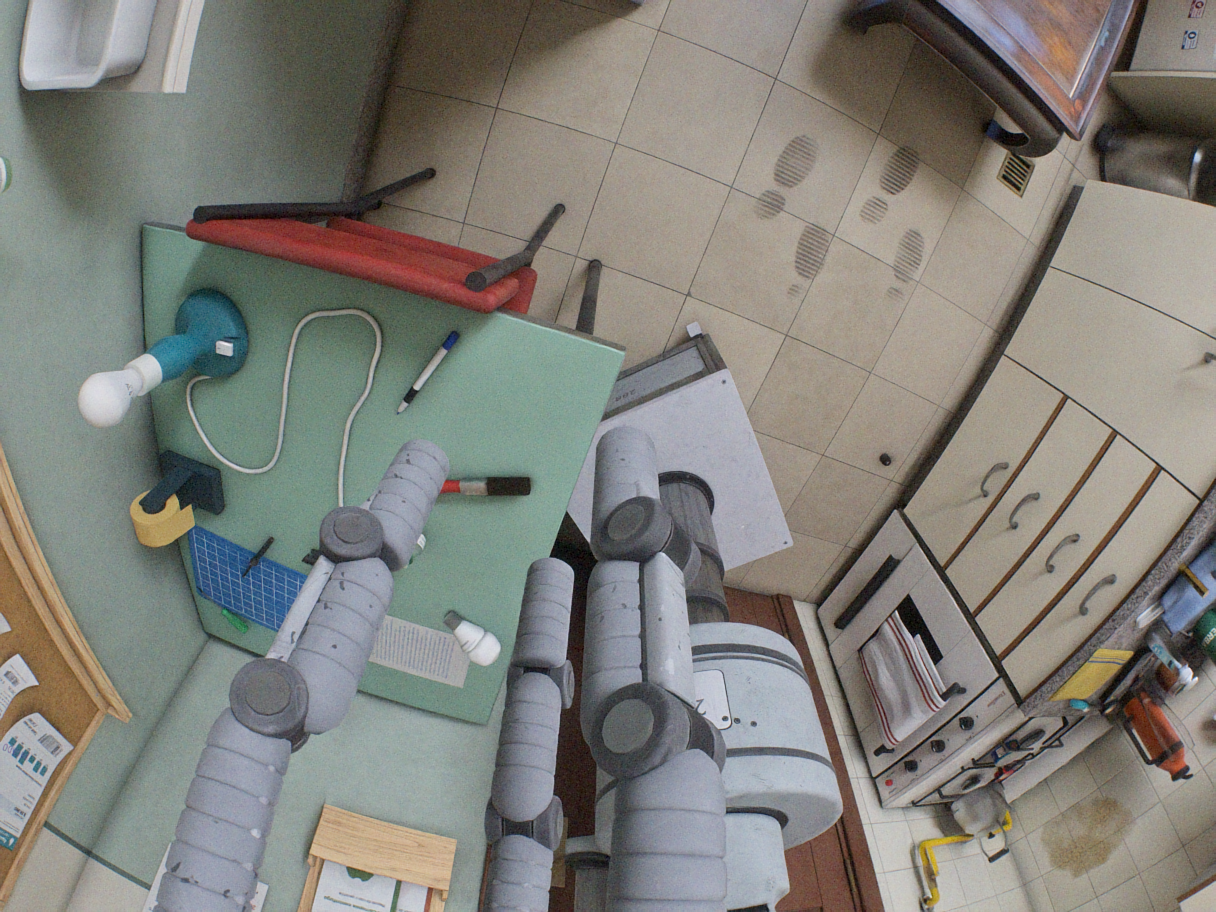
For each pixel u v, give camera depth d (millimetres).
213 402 614
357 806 809
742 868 458
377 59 886
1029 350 1117
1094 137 929
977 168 1044
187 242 493
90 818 482
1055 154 983
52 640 438
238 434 642
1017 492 1075
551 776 116
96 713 532
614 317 1312
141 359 428
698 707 585
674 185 1132
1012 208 1088
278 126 689
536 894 94
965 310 1260
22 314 328
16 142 235
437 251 795
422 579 780
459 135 1064
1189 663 752
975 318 1270
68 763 443
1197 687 712
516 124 1055
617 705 70
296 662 81
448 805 885
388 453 657
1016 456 1104
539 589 156
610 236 1202
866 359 1355
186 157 510
